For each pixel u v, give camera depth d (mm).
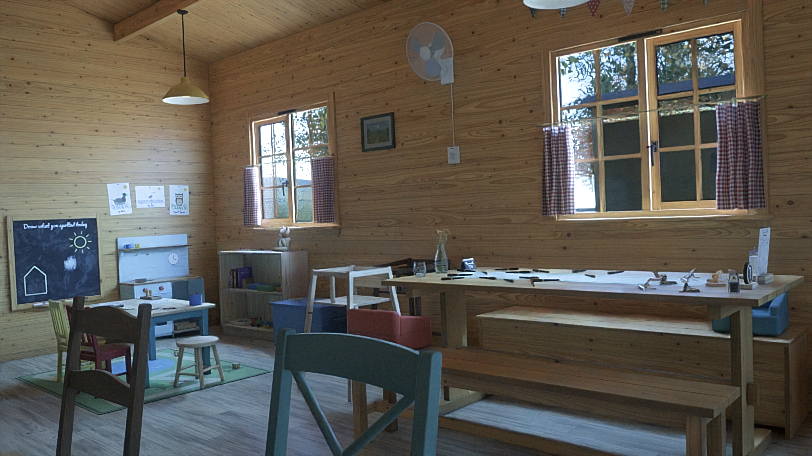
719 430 2195
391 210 5156
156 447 3159
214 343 4314
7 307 5378
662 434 3041
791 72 3250
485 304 4590
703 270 3588
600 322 3564
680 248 3668
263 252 5800
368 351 1106
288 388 1249
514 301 4428
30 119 5536
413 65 4934
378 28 5160
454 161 4673
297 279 5758
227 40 6177
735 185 3379
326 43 5578
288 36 5918
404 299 5106
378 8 5150
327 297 5719
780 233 3321
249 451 3061
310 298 4128
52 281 5637
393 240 5159
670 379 2347
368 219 5333
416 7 4887
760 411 2959
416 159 4957
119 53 6125
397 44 5033
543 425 3254
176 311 4404
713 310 2343
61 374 4575
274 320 5417
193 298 4594
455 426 2852
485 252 4570
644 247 3807
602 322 3562
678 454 2788
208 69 6832
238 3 5406
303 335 1224
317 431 3313
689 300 2361
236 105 6516
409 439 3139
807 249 3241
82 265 5831
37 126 5576
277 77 6052
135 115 6236
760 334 3009
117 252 6087
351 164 5438
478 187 4585
